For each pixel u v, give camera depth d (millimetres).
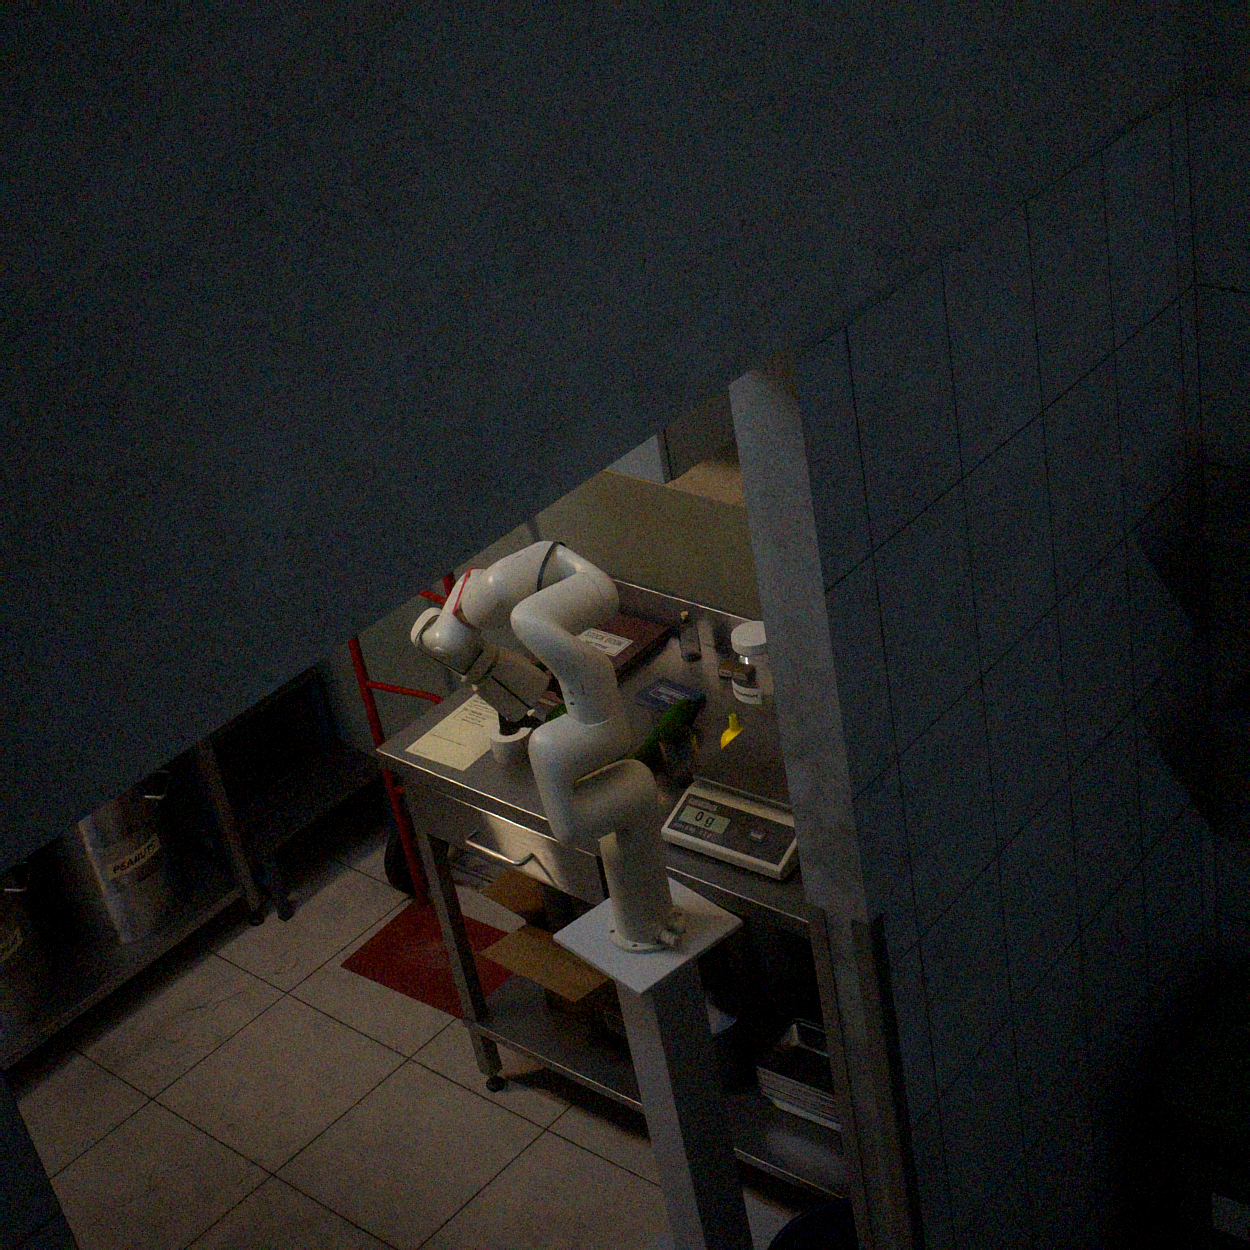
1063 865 3049
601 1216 3844
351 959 4611
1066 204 2745
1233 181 2990
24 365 1504
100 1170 4055
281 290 1697
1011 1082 3030
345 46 1713
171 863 4614
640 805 3130
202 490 1659
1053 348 2775
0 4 1441
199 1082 4282
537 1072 4229
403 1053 4318
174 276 1606
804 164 2260
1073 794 3037
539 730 3079
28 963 4305
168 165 1585
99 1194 3992
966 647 2708
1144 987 3378
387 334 1802
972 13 2488
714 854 3425
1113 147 2828
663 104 2055
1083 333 2837
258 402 1695
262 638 1734
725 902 3377
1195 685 3338
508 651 3510
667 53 2048
